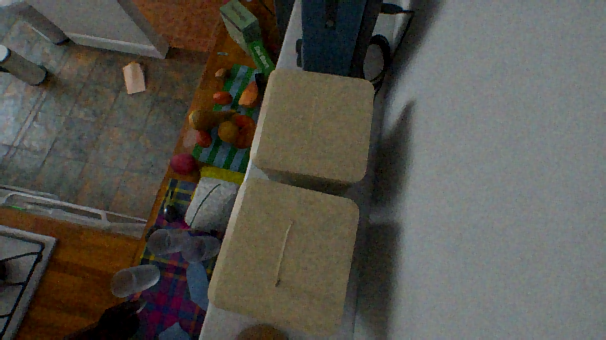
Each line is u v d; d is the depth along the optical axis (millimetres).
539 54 98
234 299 189
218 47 934
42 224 753
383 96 388
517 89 106
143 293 694
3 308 680
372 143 366
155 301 690
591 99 75
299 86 240
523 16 111
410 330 159
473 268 112
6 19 2148
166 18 2130
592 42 77
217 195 689
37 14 1818
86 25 1812
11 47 2061
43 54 2037
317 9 255
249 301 188
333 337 296
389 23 429
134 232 973
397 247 211
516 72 109
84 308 687
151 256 723
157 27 2103
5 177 1739
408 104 259
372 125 374
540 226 83
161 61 2004
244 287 191
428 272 151
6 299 687
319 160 220
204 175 757
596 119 72
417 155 206
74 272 714
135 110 1879
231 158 803
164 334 651
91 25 1800
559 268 74
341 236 201
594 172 70
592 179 70
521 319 83
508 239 96
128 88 1916
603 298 62
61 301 692
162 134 1821
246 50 899
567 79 84
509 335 87
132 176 1732
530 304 81
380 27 426
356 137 226
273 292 189
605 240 64
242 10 817
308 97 236
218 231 742
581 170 73
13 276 699
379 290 235
